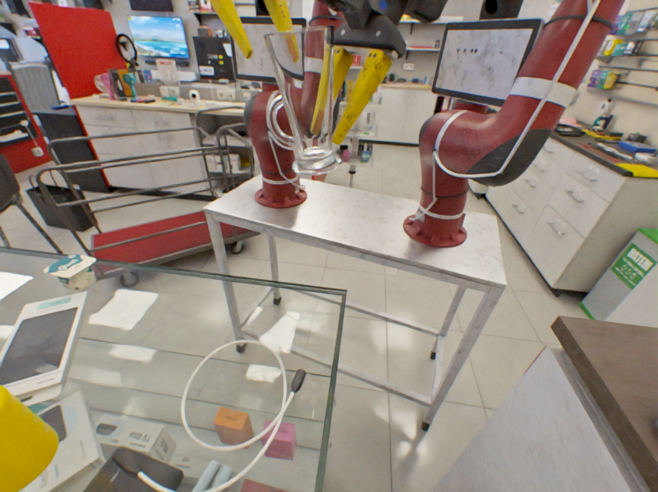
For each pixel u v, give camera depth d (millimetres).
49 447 334
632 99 2048
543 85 519
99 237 2087
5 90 3208
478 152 611
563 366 508
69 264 553
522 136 495
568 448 469
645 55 1995
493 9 670
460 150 646
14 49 5382
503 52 628
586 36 478
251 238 2469
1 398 288
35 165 3595
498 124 582
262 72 884
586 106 2506
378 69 329
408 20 4169
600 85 2233
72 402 664
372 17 329
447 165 711
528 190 2367
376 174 3792
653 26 1852
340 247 911
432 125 711
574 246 1803
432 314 1838
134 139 2657
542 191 2183
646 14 1910
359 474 1140
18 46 5373
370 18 331
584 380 449
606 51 2201
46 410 648
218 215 1047
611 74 2136
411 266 847
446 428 1289
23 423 305
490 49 650
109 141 2706
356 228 969
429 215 894
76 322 490
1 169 1734
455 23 709
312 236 928
